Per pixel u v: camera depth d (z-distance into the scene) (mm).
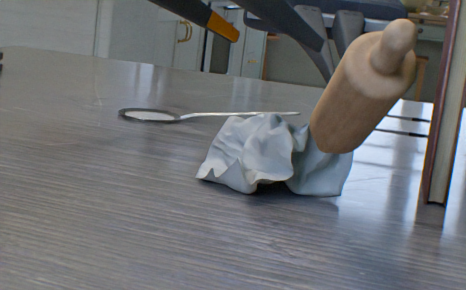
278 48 7149
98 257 563
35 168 780
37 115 1037
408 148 1062
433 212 764
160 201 711
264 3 441
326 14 721
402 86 495
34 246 572
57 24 3532
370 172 903
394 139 1116
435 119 815
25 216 635
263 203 737
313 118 610
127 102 1200
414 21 6093
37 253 559
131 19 3648
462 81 768
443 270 606
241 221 677
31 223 620
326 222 698
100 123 1026
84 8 3478
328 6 720
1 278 510
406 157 1004
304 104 1351
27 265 536
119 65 1620
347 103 525
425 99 6782
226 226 660
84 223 632
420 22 6049
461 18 761
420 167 954
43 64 1524
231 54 5202
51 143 890
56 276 522
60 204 674
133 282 525
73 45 3519
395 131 1038
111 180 764
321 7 721
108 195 714
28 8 3570
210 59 4809
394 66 481
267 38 6799
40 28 3563
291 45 7107
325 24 722
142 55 3834
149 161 852
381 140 1099
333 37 713
